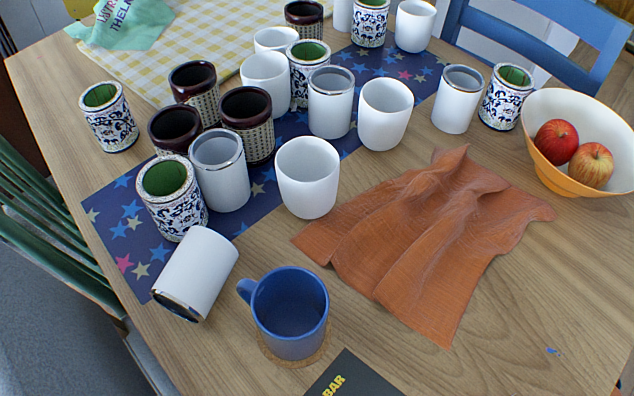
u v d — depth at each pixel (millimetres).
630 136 579
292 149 556
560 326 473
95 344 494
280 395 429
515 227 549
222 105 581
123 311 796
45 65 840
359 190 613
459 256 541
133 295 500
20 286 394
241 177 550
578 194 541
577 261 533
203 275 451
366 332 478
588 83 726
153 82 755
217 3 968
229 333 474
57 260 593
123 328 716
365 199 601
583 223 575
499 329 475
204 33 876
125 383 481
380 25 805
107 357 497
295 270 425
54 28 1879
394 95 647
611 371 429
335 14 877
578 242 554
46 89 780
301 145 559
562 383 426
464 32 1616
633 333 458
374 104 668
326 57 653
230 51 821
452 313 490
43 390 299
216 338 470
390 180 612
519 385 429
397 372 446
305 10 798
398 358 457
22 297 382
